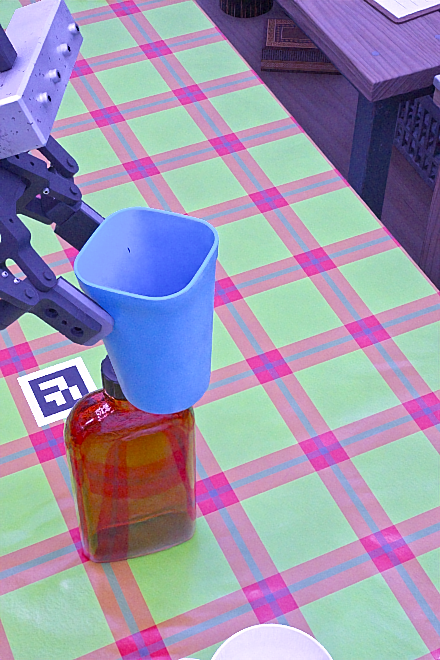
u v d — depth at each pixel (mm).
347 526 862
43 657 784
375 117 1334
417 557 844
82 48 1330
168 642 793
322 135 2058
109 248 547
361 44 1300
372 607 814
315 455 910
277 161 1182
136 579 828
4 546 847
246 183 1155
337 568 836
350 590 823
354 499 880
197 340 538
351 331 1008
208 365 569
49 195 535
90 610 810
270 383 964
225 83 1282
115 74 1293
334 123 2084
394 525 863
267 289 1045
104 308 516
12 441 917
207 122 1229
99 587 823
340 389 960
